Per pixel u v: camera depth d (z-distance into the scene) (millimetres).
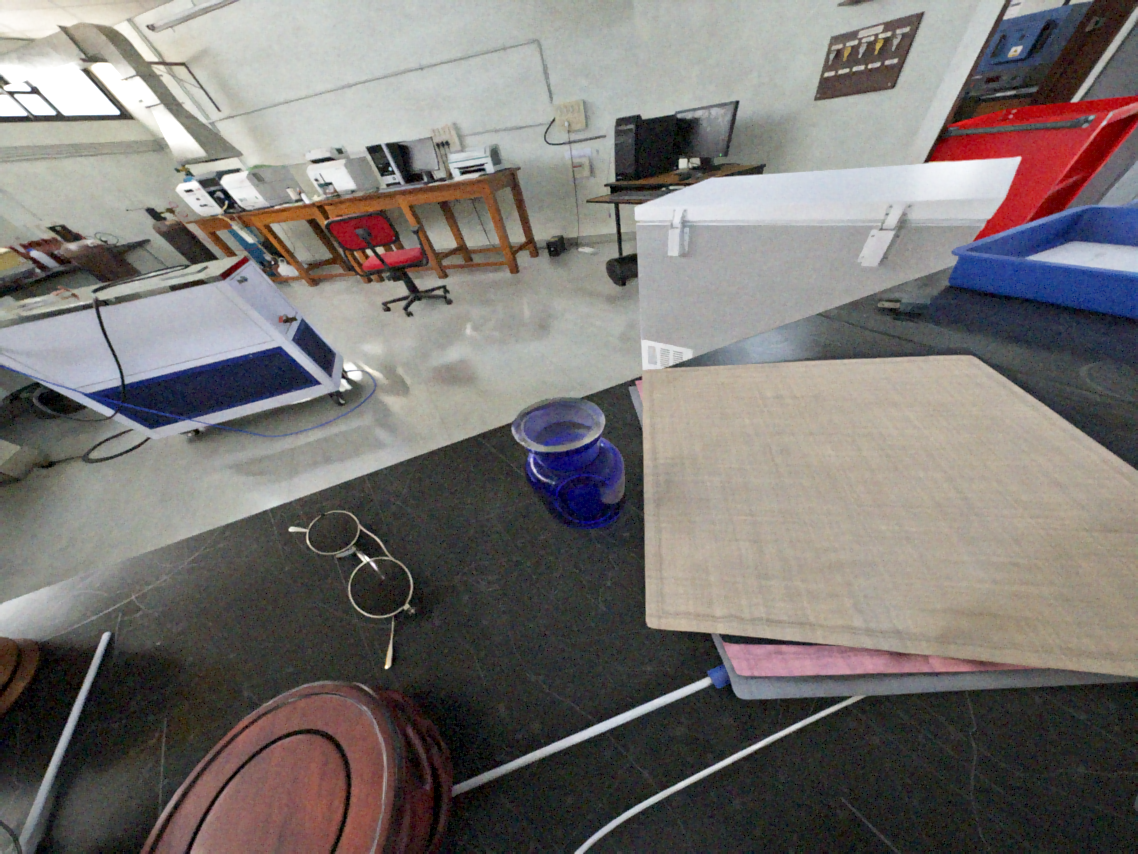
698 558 208
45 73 2940
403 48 2833
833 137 1872
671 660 174
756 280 1066
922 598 177
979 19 1347
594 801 141
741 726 152
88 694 199
